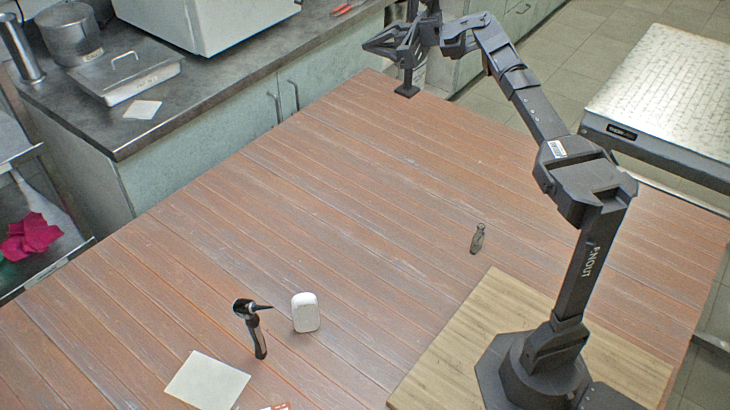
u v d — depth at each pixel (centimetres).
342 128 148.9
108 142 126.8
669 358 99.3
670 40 191.1
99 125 131.6
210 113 147.1
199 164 152.5
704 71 175.9
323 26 170.8
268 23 163.7
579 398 90.7
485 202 128.6
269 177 133.8
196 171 152.8
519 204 128.3
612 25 372.2
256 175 134.3
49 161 133.6
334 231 121.1
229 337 101.2
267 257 115.4
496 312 104.1
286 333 102.1
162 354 98.4
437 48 274.0
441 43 84.1
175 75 148.2
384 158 139.8
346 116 153.0
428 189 131.6
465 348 98.3
